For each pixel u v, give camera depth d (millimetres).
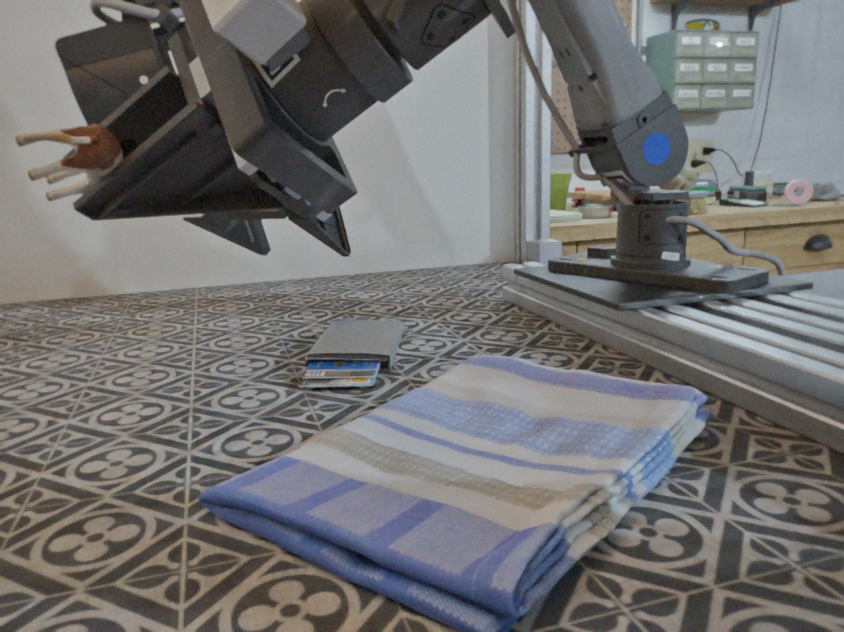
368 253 963
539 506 284
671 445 349
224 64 296
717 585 256
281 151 290
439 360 548
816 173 2637
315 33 295
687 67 2187
